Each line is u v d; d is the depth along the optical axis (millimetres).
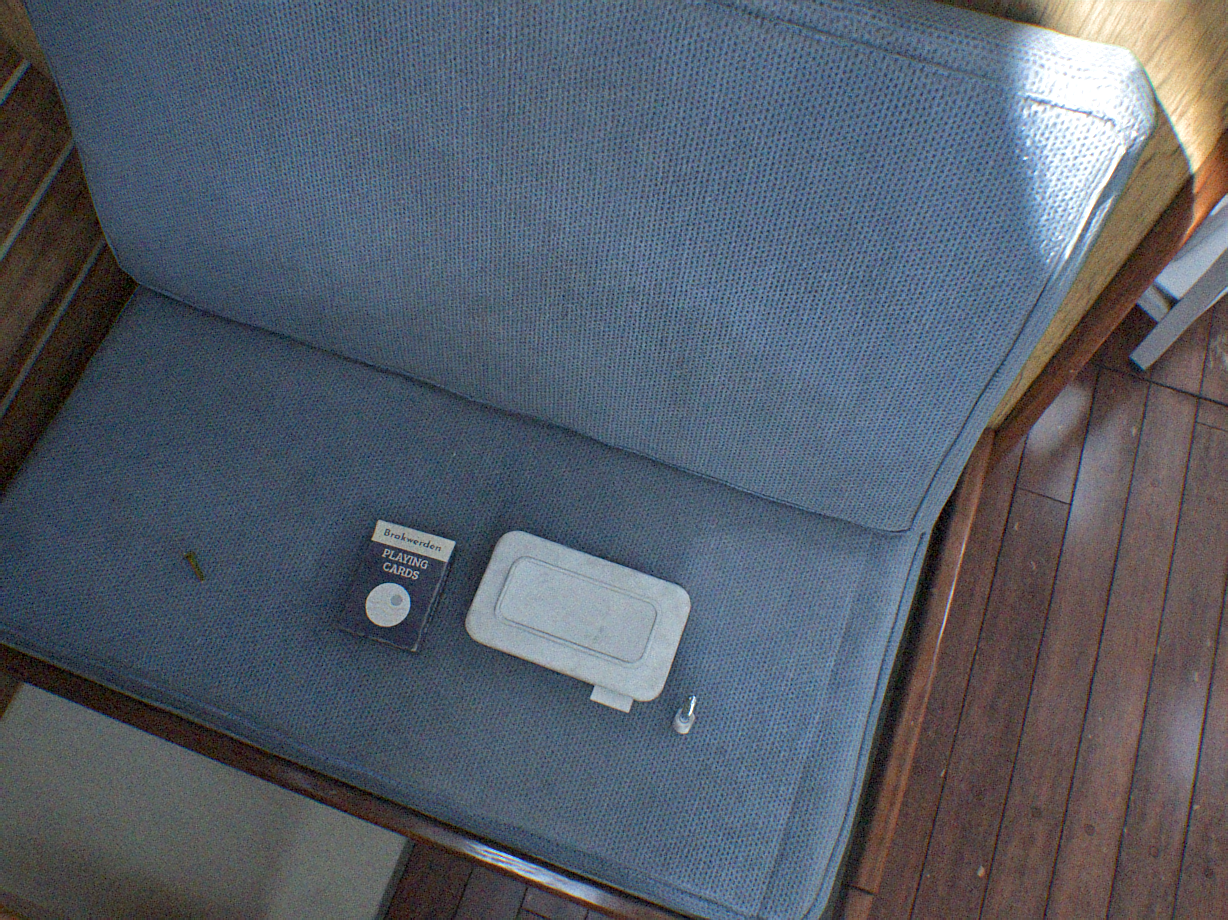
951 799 1254
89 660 841
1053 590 1349
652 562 853
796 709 808
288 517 865
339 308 837
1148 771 1264
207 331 932
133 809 1065
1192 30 546
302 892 1167
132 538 859
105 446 892
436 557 833
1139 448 1422
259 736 827
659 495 873
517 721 806
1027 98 543
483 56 623
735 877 765
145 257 875
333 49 654
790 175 609
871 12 550
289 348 924
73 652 843
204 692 824
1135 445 1424
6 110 975
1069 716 1289
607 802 785
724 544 856
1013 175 567
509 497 875
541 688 815
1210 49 552
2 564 854
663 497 873
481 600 809
